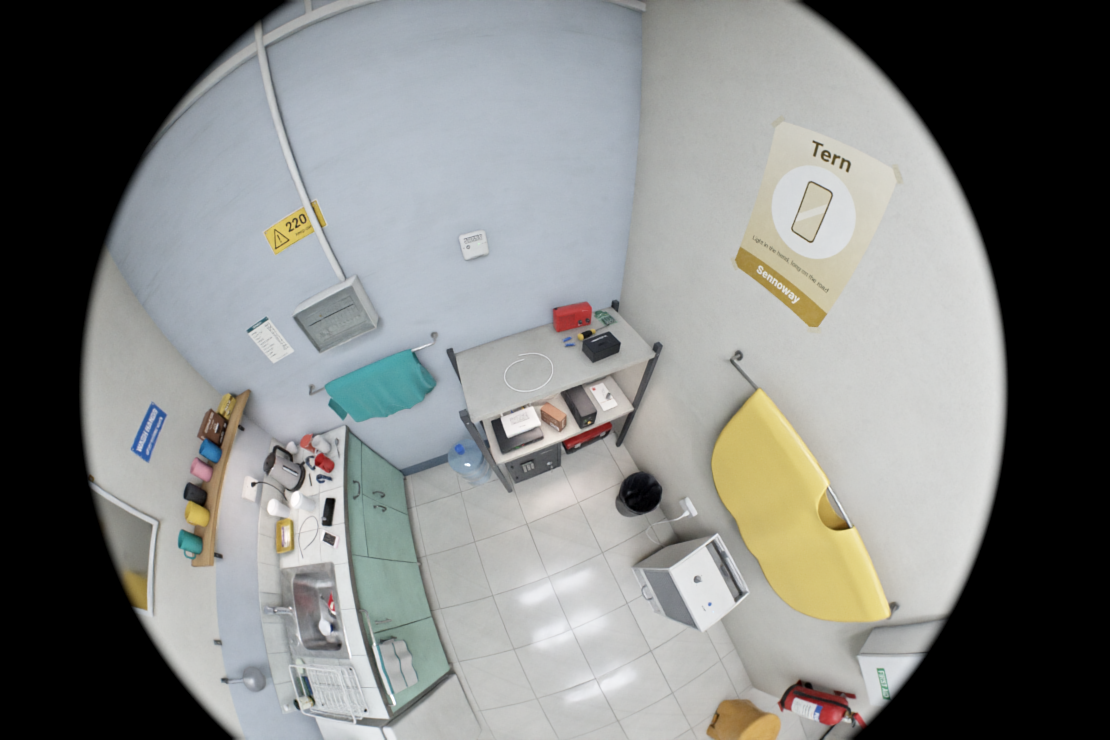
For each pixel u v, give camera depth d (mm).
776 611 647
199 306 411
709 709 664
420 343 1109
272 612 451
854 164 156
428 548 1566
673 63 356
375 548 1063
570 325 1252
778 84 177
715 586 778
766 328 613
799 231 386
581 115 599
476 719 786
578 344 1210
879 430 299
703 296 824
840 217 262
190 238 250
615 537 1579
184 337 412
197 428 493
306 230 541
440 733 493
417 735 398
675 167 650
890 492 253
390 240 728
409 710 507
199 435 462
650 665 992
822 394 471
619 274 1247
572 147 694
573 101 550
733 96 304
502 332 1260
